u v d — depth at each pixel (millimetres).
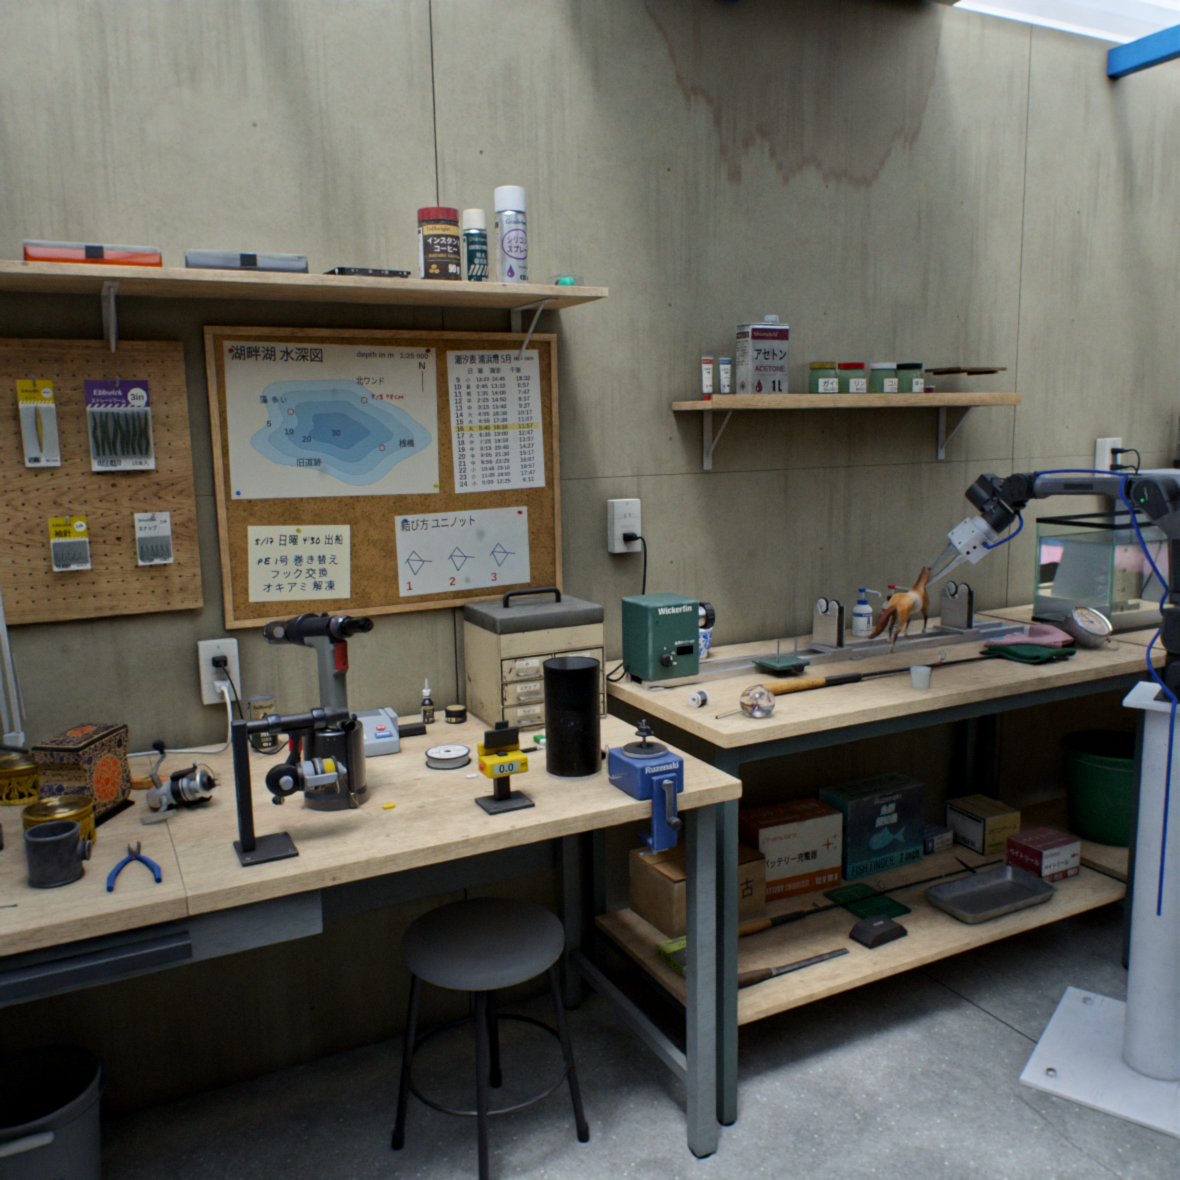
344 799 1675
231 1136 2002
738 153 2419
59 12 1779
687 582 2508
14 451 1813
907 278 2694
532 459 2267
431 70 2076
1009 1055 2206
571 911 2372
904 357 2724
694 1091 1896
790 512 2621
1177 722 1986
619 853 2521
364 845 1533
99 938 1355
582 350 2304
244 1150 1962
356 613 2131
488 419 2209
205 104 1900
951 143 2702
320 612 2102
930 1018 2348
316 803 1674
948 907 2408
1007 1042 2252
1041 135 2841
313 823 1624
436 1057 2240
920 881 2570
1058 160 2882
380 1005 2288
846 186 2569
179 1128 2028
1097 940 2681
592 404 2332
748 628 2609
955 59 2672
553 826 1619
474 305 2142
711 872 1834
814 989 2111
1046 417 2992
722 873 1921
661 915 2352
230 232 1947
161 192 1886
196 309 1937
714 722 1917
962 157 2725
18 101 1769
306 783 1506
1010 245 2842
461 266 2155
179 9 1861
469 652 2194
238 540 2011
